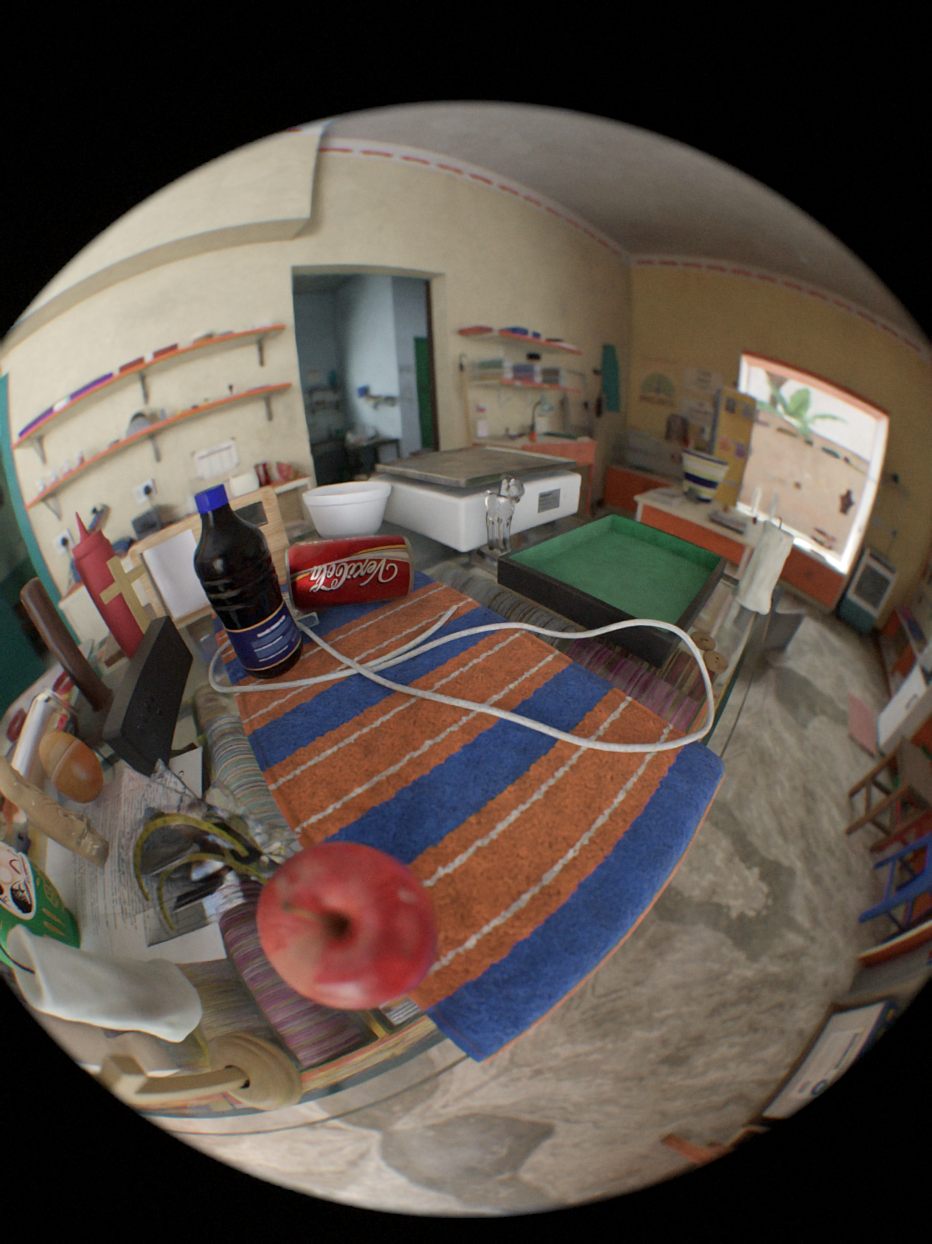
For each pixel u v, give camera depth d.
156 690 0.214
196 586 0.340
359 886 0.095
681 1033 0.436
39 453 0.397
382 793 0.196
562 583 0.317
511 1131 0.249
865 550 1.448
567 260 1.382
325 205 0.454
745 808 0.997
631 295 1.926
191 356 0.714
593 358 2.240
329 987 0.068
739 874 0.810
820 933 0.491
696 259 1.079
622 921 0.131
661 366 2.326
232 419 1.080
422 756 0.216
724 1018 0.420
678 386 2.349
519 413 2.156
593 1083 0.369
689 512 1.275
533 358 1.768
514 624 0.308
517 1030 0.093
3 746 0.158
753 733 1.253
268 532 0.357
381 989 0.072
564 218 1.013
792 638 1.764
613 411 2.664
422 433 3.570
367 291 2.334
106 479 0.779
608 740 0.218
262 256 0.563
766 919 0.645
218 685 0.265
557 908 0.141
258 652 0.243
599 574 0.383
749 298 1.070
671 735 0.216
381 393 3.265
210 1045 0.054
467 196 0.685
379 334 2.687
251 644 0.237
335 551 0.285
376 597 0.318
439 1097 0.372
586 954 0.120
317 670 0.278
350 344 3.105
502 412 2.061
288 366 1.089
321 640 0.298
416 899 0.100
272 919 0.083
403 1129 0.251
